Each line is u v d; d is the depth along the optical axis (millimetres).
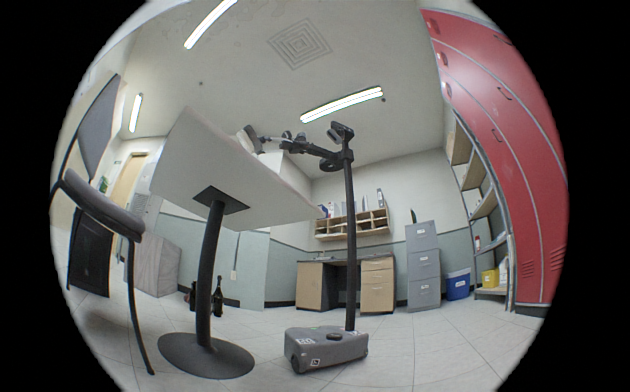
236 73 1571
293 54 1397
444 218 2035
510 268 354
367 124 2338
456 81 568
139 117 1677
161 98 1551
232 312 1363
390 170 2882
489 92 282
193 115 298
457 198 1980
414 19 595
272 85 1815
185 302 1135
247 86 1792
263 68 1560
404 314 1376
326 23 977
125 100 1111
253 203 714
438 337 525
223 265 1824
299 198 654
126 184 1833
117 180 1690
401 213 2496
